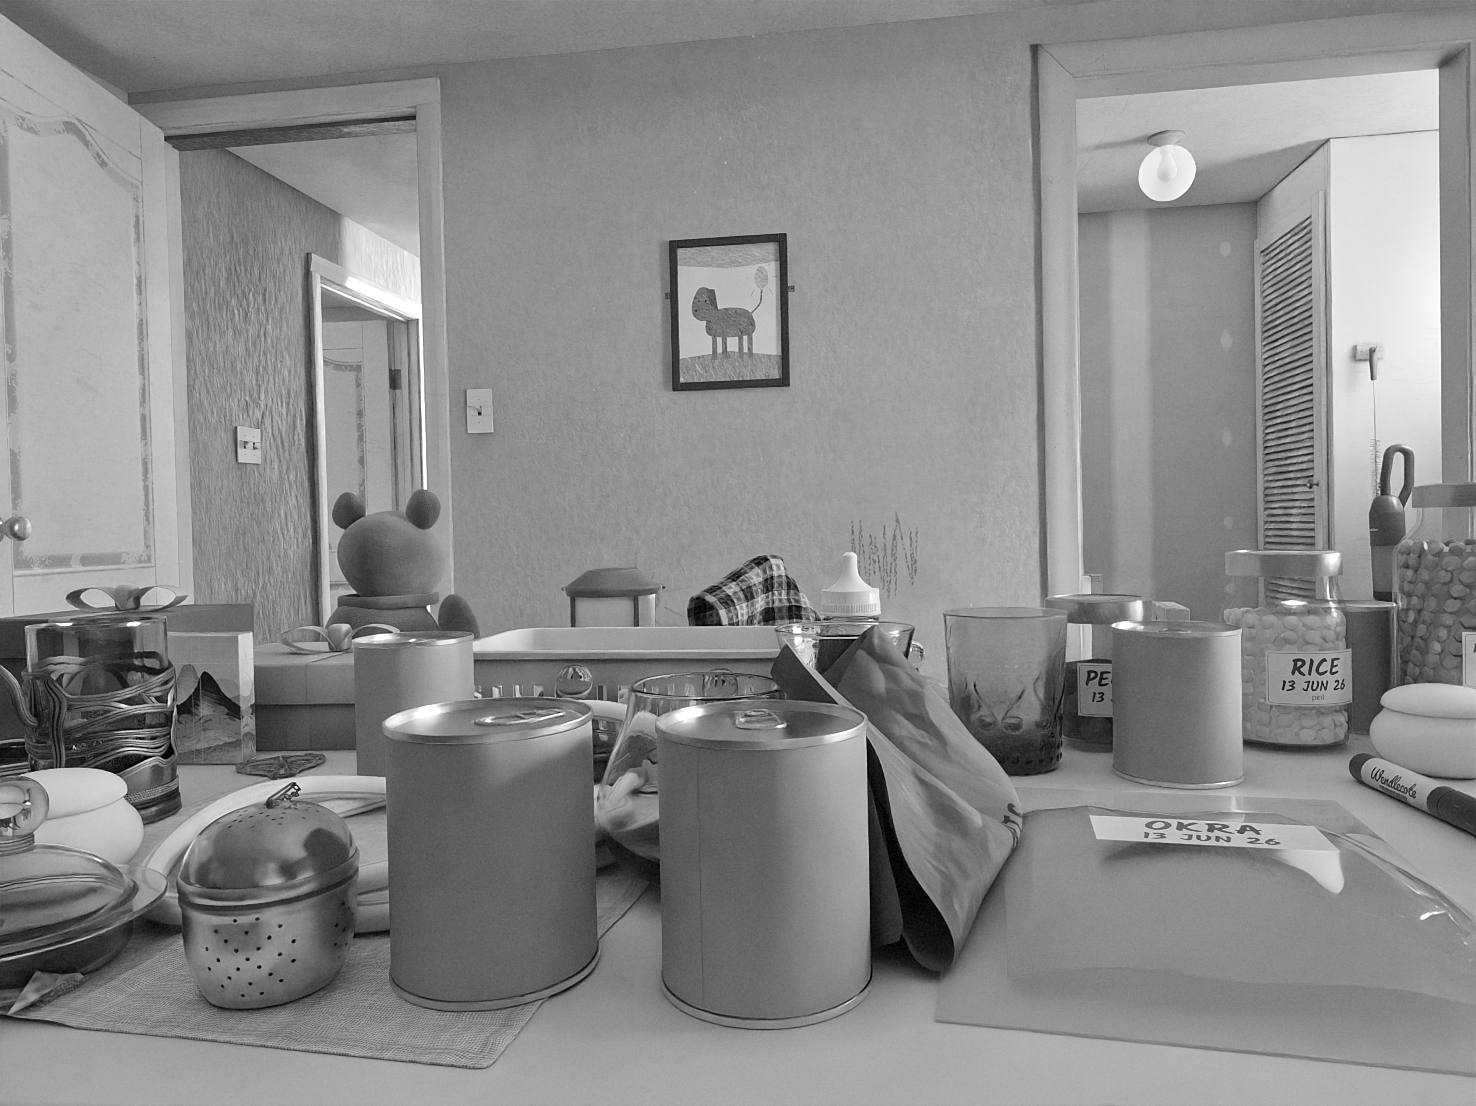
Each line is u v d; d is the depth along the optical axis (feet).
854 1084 0.928
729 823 1.035
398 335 14.462
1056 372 7.832
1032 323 7.898
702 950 1.054
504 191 8.496
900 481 8.071
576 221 8.412
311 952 1.103
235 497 10.338
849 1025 1.037
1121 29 7.757
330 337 14.434
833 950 1.054
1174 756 1.914
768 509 8.230
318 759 2.289
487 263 8.531
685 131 8.263
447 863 1.079
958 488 8.007
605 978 1.159
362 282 12.838
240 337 10.472
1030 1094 0.906
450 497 8.591
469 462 8.592
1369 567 10.719
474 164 8.529
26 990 1.103
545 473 8.497
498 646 2.672
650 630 2.793
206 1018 1.079
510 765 1.086
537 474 8.507
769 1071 0.953
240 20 7.719
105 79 8.695
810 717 1.194
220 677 2.296
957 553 8.018
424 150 8.547
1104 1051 0.976
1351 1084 0.912
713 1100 0.907
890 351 8.061
